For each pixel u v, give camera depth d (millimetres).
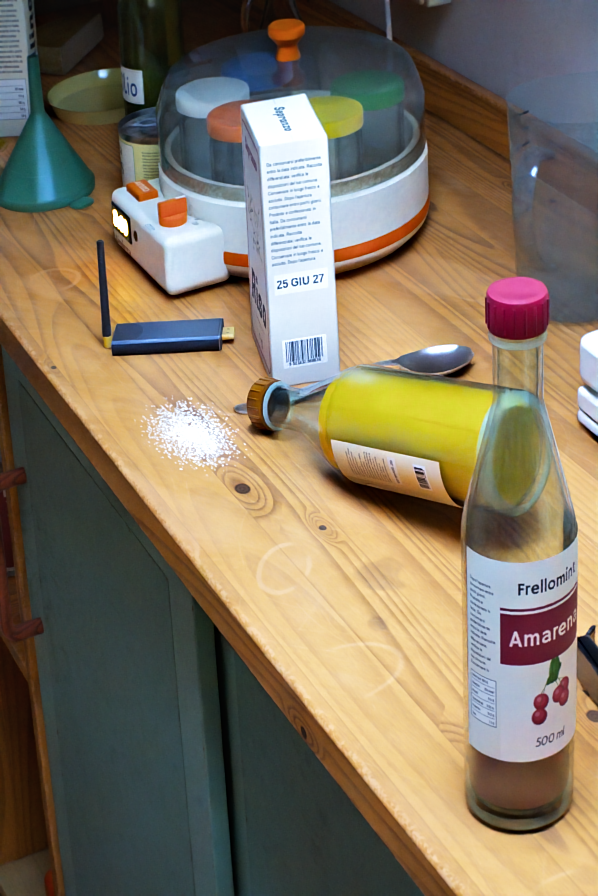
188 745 1539
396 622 1250
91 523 1667
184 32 2340
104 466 1484
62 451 1708
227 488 1409
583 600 1255
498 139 1922
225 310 1663
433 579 1289
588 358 1411
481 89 1946
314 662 1219
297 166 1473
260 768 1459
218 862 1545
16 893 2366
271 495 1396
